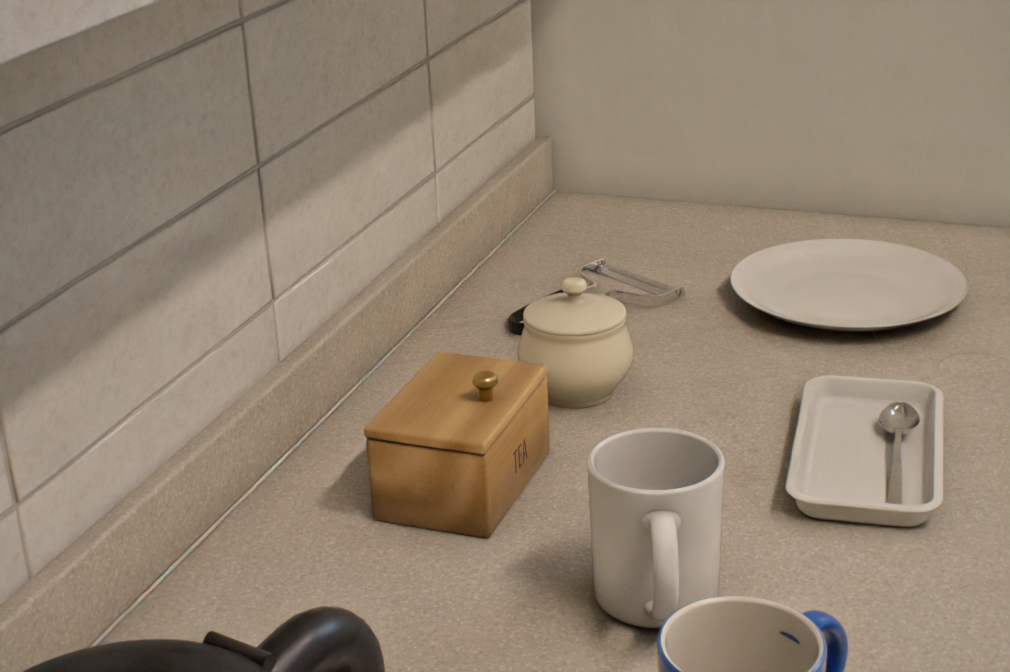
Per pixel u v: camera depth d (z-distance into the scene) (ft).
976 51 4.702
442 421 3.332
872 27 4.783
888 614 3.008
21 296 2.806
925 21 4.720
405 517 3.377
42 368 2.887
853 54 4.837
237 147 3.465
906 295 4.369
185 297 3.329
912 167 4.914
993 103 4.746
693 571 2.945
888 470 3.497
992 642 2.911
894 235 4.855
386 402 3.945
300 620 1.888
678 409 3.838
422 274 4.372
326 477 3.603
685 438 3.063
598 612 3.057
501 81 4.968
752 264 4.539
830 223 4.977
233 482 3.484
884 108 4.871
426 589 3.159
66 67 2.857
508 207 4.974
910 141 4.883
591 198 5.300
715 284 4.557
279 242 3.696
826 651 2.394
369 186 4.131
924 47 4.752
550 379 3.795
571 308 3.814
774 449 3.630
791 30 4.876
